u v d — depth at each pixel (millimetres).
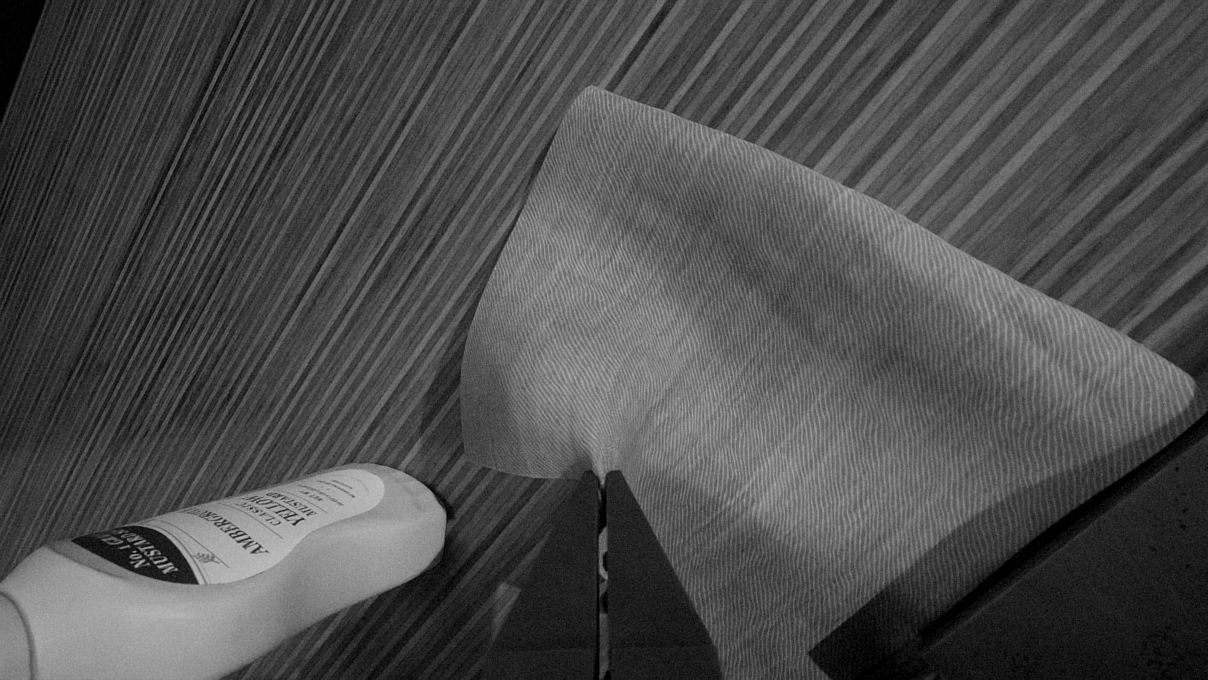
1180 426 167
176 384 400
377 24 320
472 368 248
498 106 287
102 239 438
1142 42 184
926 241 197
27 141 485
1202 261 178
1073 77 191
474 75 292
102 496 440
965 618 183
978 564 202
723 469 224
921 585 209
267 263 359
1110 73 187
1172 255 181
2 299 505
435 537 286
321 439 341
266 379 361
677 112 248
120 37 425
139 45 415
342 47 331
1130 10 185
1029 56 196
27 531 490
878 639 215
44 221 474
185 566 197
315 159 341
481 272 292
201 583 193
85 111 446
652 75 253
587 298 248
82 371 451
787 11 229
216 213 380
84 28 446
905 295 198
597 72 264
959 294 190
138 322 419
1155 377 171
